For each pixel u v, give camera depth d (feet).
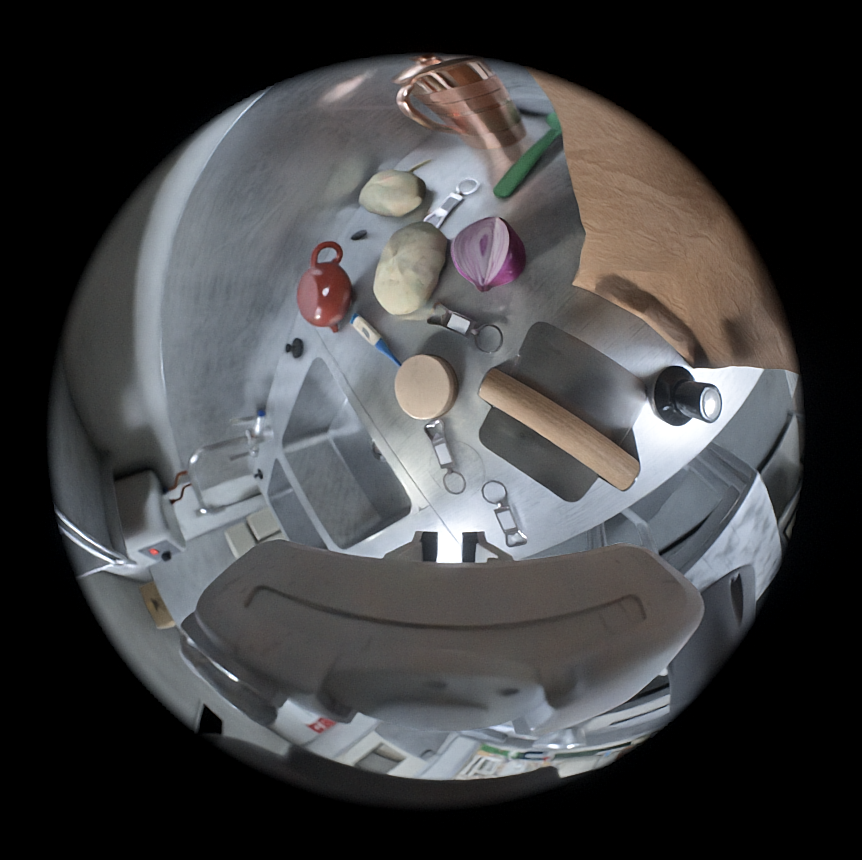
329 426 2.280
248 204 0.492
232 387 1.431
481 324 0.764
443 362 0.839
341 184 0.696
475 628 0.182
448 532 1.040
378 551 1.386
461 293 0.772
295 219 0.752
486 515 0.914
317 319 0.942
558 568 0.250
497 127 0.305
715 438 1.637
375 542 1.377
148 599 1.186
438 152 0.582
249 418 1.586
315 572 0.263
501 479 0.849
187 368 0.964
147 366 0.679
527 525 0.823
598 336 0.562
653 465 0.525
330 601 0.211
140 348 0.559
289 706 2.488
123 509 0.657
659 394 0.455
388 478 1.973
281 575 0.241
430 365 0.830
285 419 1.711
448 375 0.812
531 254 0.598
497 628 0.178
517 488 0.820
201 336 0.904
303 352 1.387
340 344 1.168
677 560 0.547
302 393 1.557
